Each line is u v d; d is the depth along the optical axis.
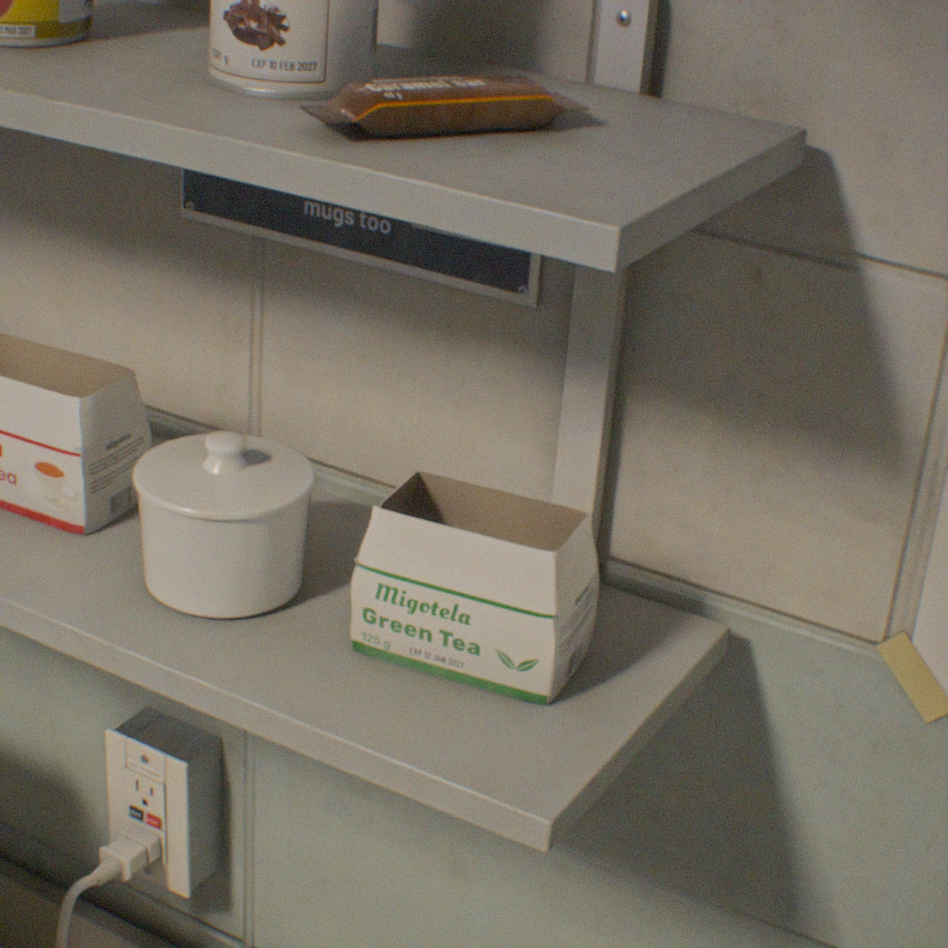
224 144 0.703
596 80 0.838
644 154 0.725
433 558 0.821
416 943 1.146
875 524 0.868
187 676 0.829
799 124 0.813
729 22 0.812
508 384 0.950
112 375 0.969
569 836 1.044
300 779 1.144
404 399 0.989
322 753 0.800
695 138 0.757
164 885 1.190
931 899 0.930
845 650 0.903
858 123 0.798
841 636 0.901
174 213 1.025
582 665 0.864
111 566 0.918
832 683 0.914
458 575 0.818
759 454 0.887
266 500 0.855
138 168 1.027
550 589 0.804
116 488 0.956
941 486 0.842
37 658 1.239
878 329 0.830
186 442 0.908
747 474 0.895
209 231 1.017
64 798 1.283
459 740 0.797
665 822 1.003
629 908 1.041
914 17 0.766
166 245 1.037
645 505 0.933
